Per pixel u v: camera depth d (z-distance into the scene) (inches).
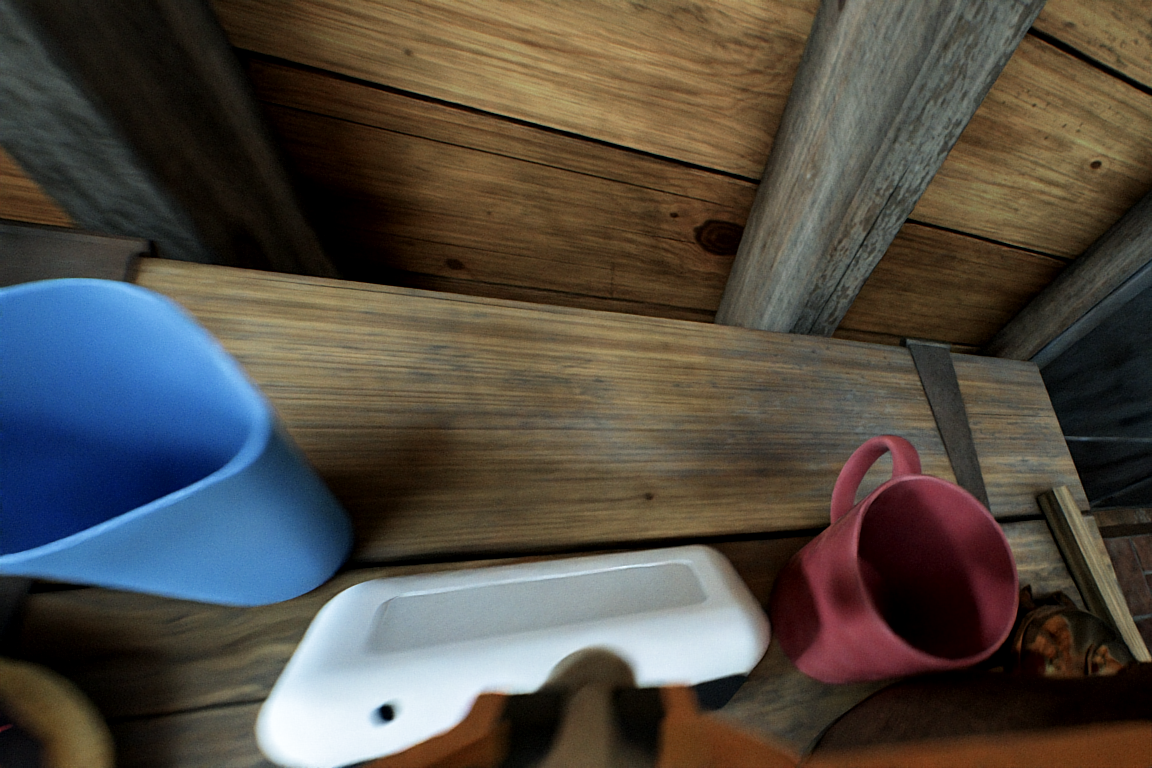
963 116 10.78
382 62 12.57
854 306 24.50
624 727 3.34
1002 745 2.84
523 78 13.43
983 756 2.64
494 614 6.71
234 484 4.96
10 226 7.78
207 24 10.80
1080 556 14.25
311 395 8.72
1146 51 15.92
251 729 7.11
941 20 9.29
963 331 28.21
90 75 7.83
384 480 8.73
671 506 10.62
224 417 6.58
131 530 4.55
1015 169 19.01
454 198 16.04
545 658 6.21
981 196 19.86
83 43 7.75
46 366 5.17
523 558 9.21
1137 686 5.11
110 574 4.93
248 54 12.14
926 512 9.55
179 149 9.67
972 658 7.64
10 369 5.00
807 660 9.82
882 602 11.69
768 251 17.13
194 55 10.30
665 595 7.56
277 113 13.15
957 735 6.11
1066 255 23.98
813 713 10.37
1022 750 2.77
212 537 5.36
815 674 10.18
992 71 10.04
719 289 21.79
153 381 5.88
